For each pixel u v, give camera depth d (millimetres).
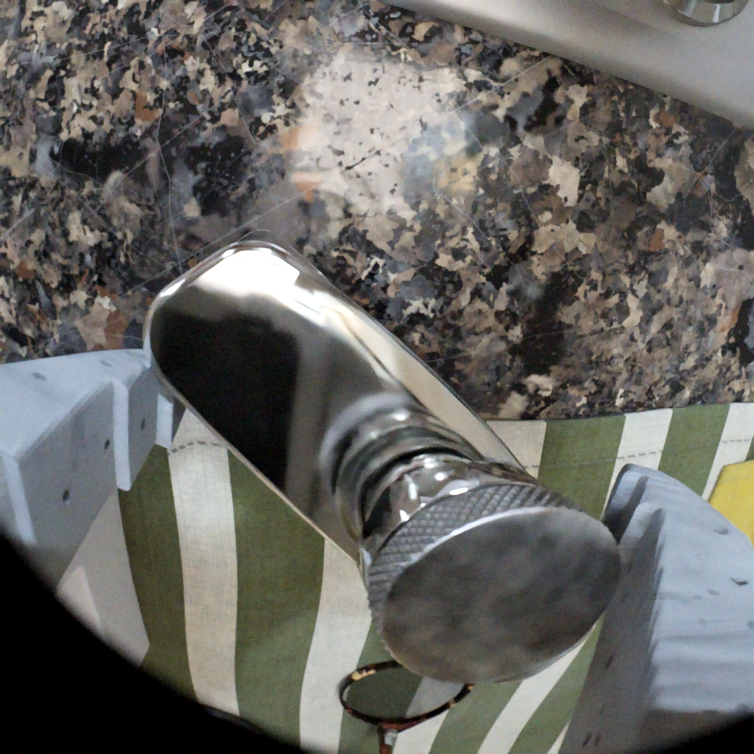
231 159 125
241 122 126
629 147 156
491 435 52
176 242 121
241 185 126
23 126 106
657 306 161
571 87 151
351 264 134
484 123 144
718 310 168
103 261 114
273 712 118
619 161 155
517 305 147
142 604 107
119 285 116
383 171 136
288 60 129
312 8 130
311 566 127
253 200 127
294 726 120
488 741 146
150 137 118
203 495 118
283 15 128
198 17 121
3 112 103
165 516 114
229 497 120
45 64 108
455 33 141
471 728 143
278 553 124
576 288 152
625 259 157
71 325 111
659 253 160
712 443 167
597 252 154
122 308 116
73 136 111
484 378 145
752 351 174
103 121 114
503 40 145
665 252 161
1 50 102
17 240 105
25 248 106
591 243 153
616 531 55
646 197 158
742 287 171
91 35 112
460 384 143
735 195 169
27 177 107
